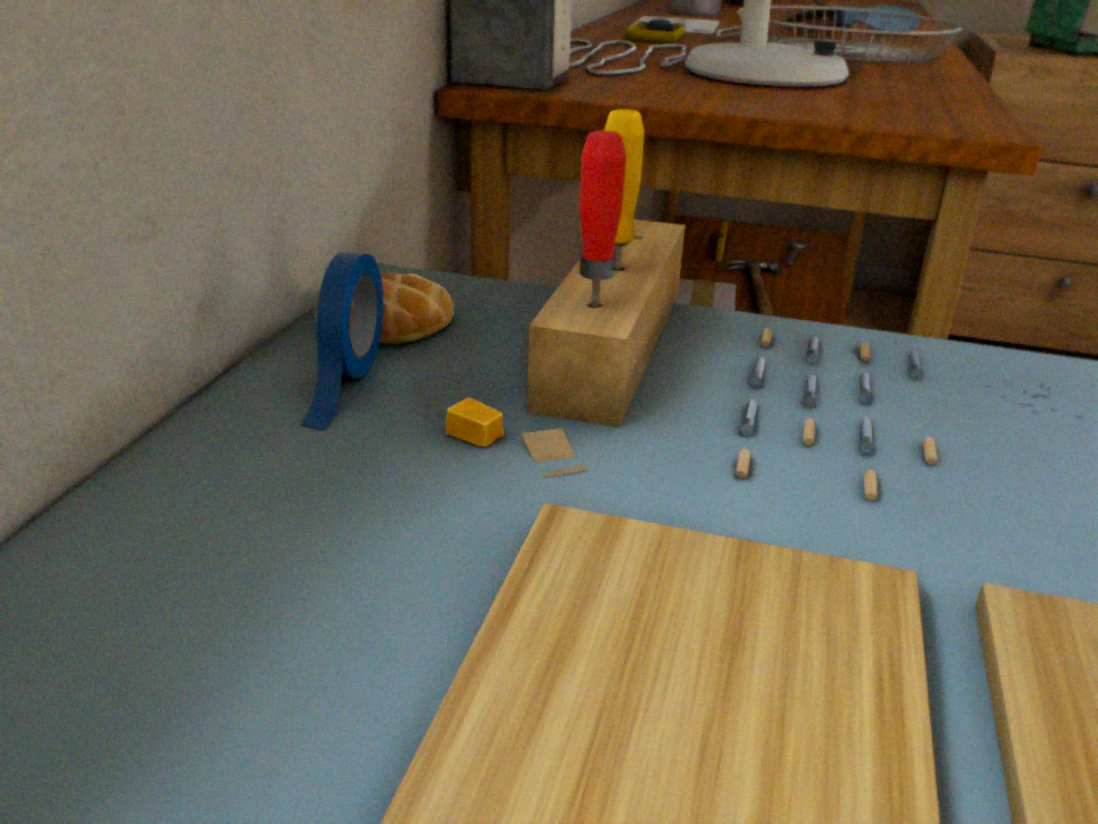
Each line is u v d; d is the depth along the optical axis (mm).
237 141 726
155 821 383
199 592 511
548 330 665
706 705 430
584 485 617
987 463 658
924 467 650
